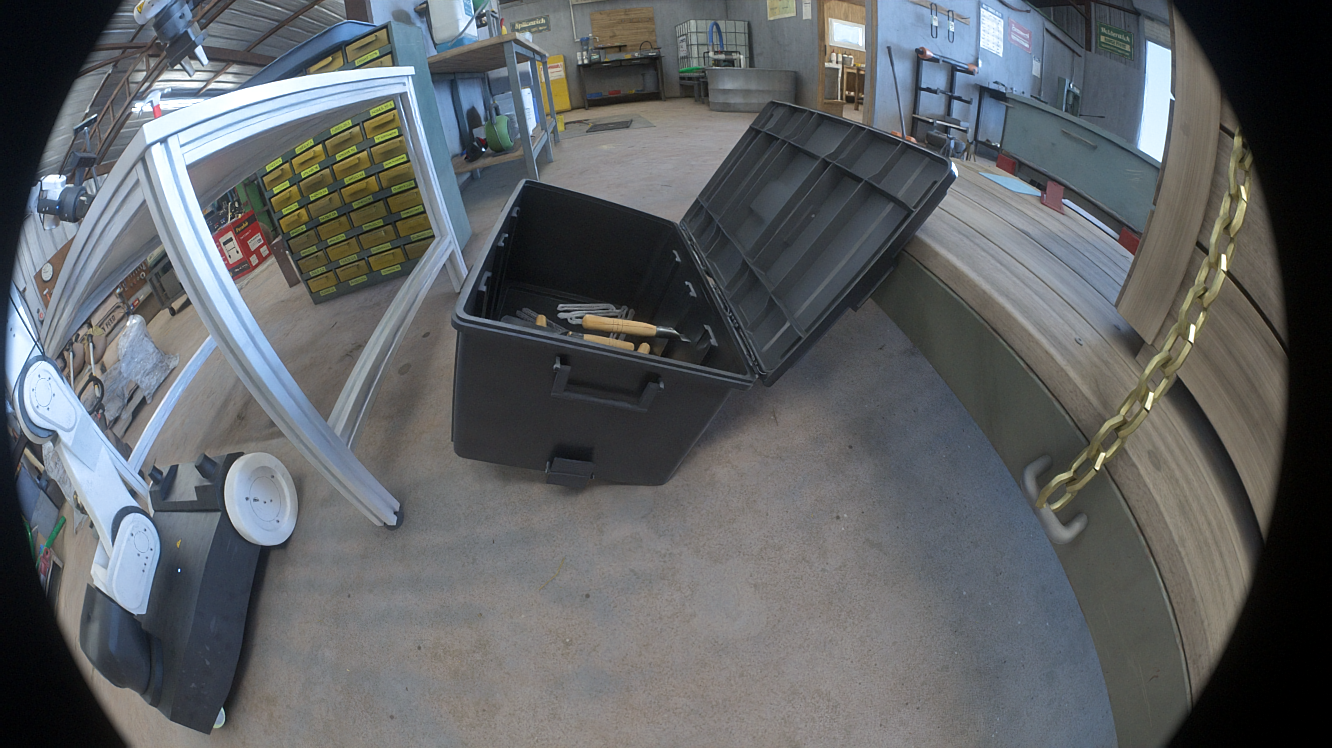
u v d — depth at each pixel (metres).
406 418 0.827
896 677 0.366
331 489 0.679
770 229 0.586
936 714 0.303
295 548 0.562
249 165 0.709
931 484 0.583
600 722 0.383
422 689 0.400
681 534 0.591
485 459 0.552
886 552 0.513
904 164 0.394
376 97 0.613
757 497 0.624
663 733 0.367
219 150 0.235
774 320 0.539
